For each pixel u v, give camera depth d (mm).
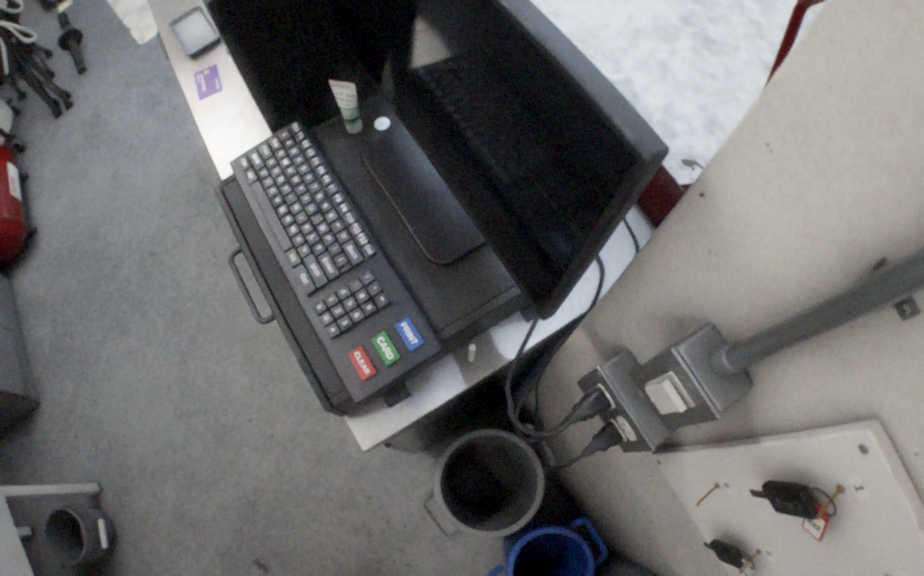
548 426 1294
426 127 608
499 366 804
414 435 965
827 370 304
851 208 229
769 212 289
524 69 364
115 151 1956
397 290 705
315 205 736
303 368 695
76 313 1737
